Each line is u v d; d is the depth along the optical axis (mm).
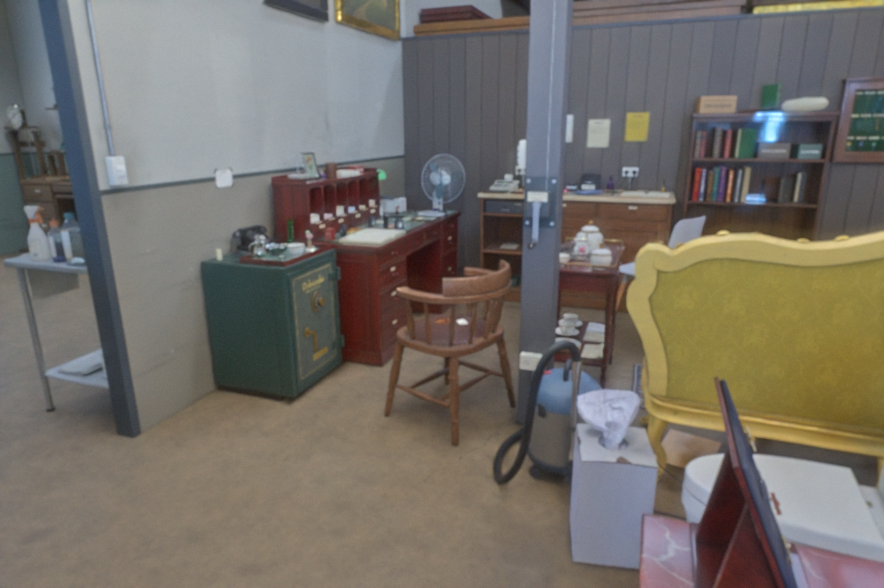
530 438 2195
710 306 2016
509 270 2716
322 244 3314
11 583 1881
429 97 5217
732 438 672
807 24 4122
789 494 1565
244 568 1935
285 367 3029
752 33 4248
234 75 3191
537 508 2225
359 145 4609
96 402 3128
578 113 4813
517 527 2120
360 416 2948
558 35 2326
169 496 2319
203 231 3074
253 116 3372
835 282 1822
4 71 6733
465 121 5162
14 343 4011
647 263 2021
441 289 4499
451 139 5249
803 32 4141
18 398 3184
